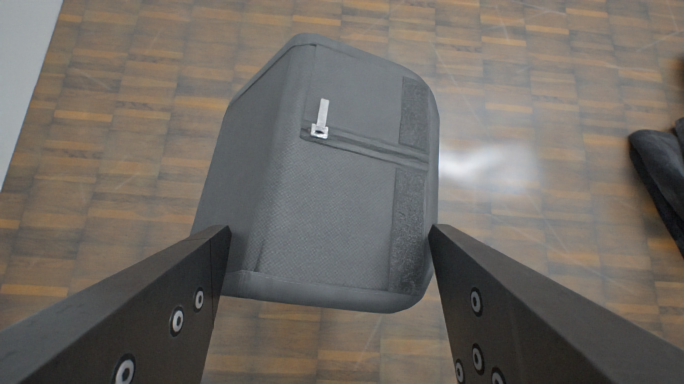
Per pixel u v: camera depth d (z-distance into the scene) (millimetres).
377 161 153
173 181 329
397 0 406
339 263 133
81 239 309
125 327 73
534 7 420
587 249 346
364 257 137
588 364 53
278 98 156
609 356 54
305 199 136
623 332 61
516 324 75
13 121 321
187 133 343
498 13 413
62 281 299
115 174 326
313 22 388
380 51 386
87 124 337
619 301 335
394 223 145
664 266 348
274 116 152
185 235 317
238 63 367
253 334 301
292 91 152
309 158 143
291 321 306
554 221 351
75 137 332
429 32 398
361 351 304
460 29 402
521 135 373
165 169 332
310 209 136
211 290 122
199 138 342
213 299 124
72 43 357
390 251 140
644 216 360
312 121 149
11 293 293
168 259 99
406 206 149
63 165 325
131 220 317
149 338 82
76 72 350
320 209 137
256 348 298
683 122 376
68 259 304
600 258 345
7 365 52
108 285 82
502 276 85
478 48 398
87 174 324
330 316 310
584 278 338
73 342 58
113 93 347
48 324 64
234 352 296
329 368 299
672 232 354
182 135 342
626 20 426
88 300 74
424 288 141
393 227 144
